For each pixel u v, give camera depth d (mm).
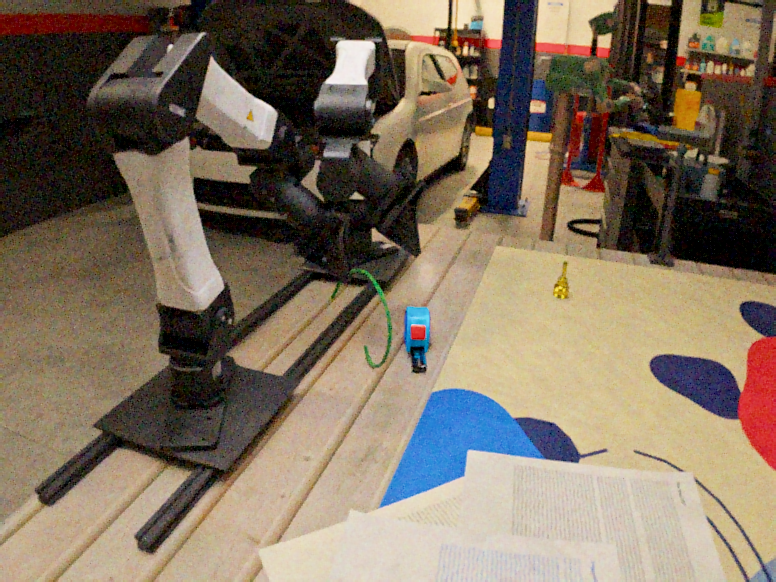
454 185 5749
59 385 2128
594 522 552
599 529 543
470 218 4615
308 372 816
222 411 661
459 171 6453
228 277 3266
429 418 724
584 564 500
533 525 550
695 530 535
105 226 4129
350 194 758
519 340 932
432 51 5363
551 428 709
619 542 525
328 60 4041
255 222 4309
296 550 514
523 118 4551
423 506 575
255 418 668
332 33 3754
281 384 741
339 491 595
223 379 727
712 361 876
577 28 8979
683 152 1215
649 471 627
